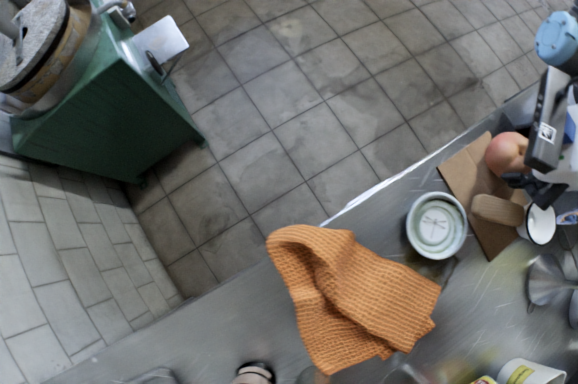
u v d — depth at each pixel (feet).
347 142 4.212
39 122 1.704
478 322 1.201
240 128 4.199
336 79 4.292
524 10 4.604
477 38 4.452
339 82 4.289
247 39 4.328
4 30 1.110
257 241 4.073
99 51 1.758
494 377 1.176
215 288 1.199
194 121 4.197
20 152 1.744
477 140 1.258
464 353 1.187
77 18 1.606
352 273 1.172
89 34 1.605
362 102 4.270
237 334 1.180
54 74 1.590
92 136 2.350
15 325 1.226
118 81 1.969
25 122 1.703
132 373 1.147
